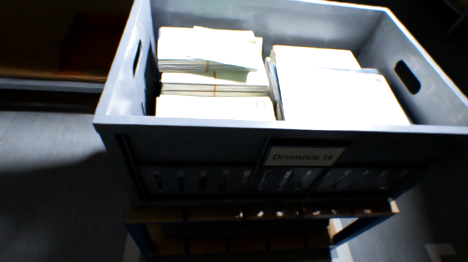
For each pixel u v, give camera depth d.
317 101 0.516
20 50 1.025
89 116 1.128
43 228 0.831
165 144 0.370
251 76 0.570
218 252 0.788
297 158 0.414
